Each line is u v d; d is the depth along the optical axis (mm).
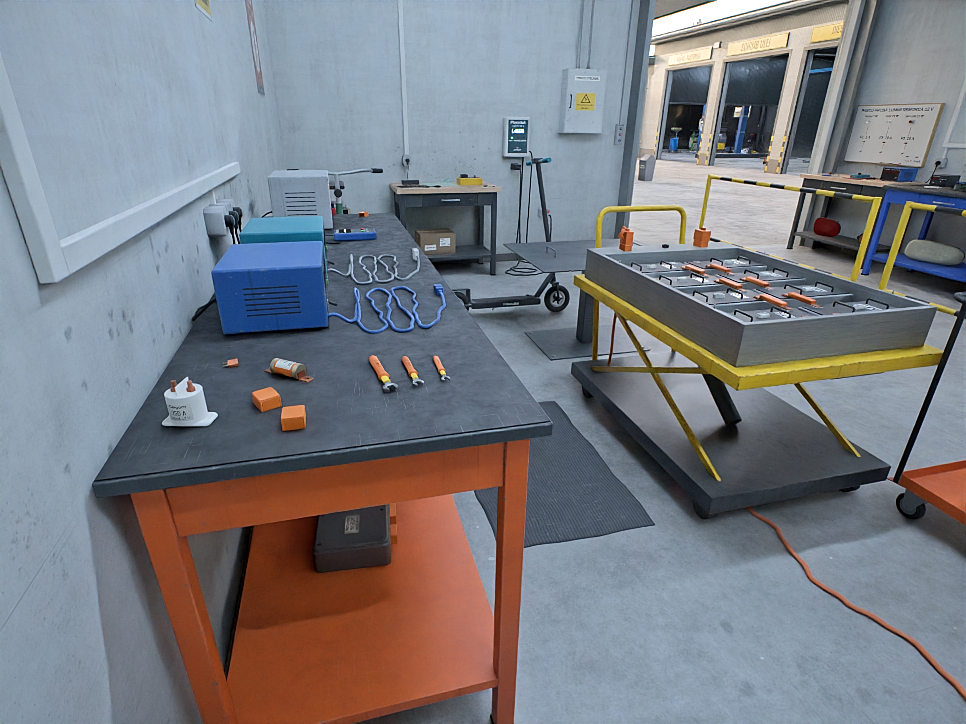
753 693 1396
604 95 5190
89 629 734
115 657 799
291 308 1273
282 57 4515
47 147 750
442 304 1510
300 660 1249
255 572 1490
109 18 1025
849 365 1743
